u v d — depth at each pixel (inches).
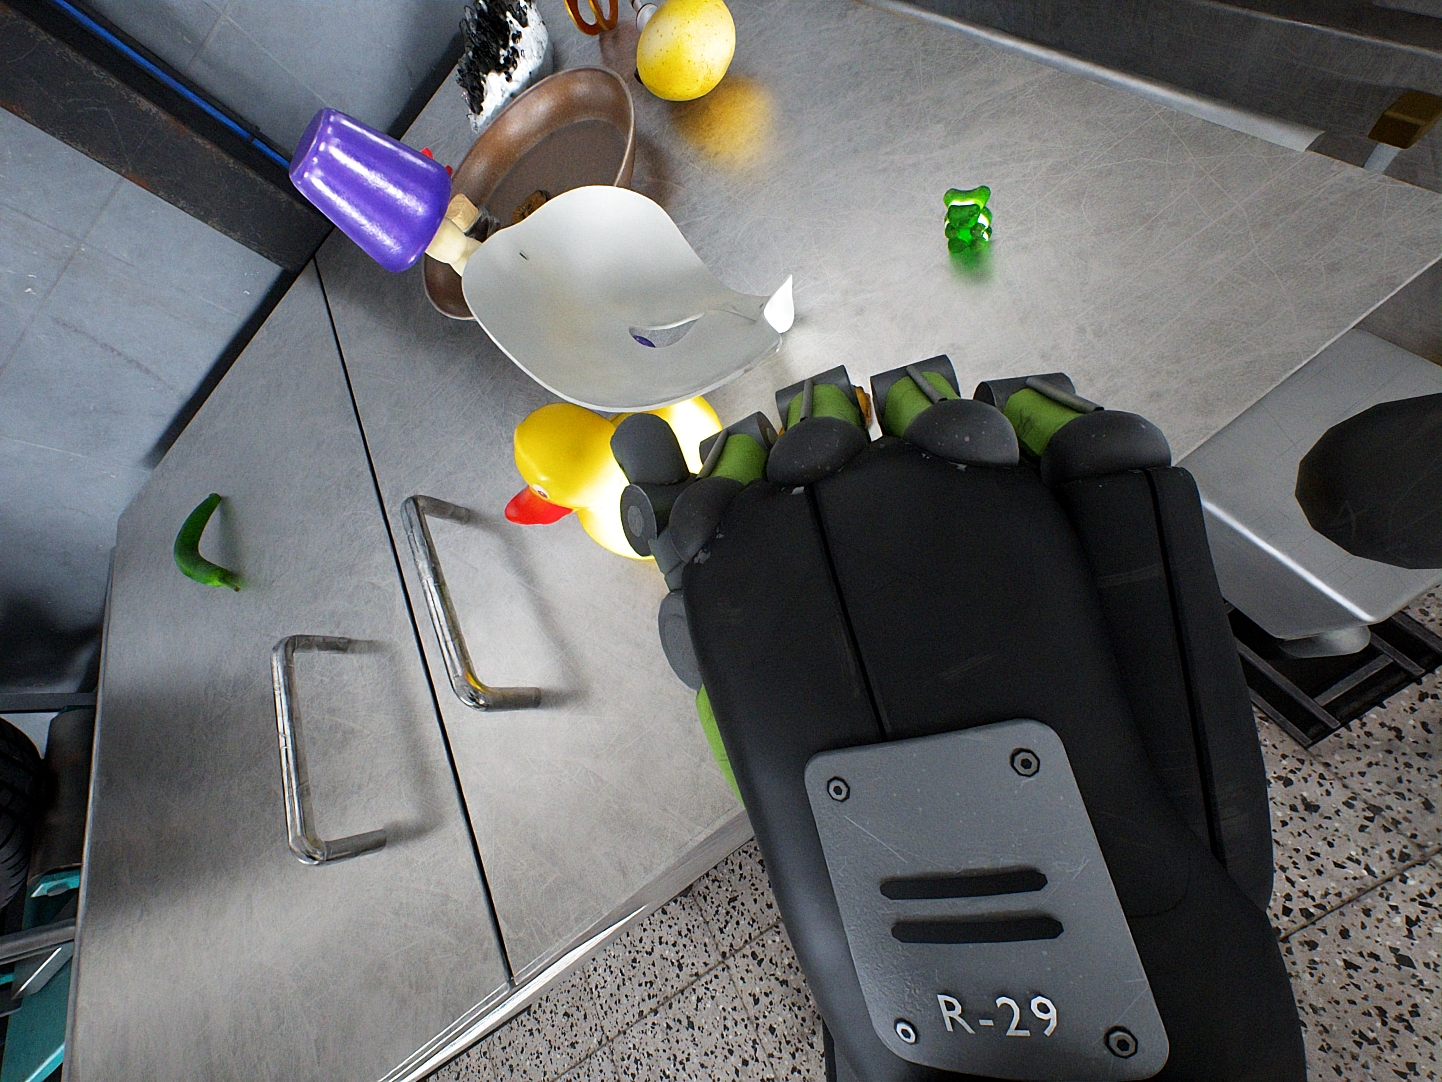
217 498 21.81
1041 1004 2.46
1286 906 25.10
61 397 26.81
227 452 23.07
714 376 8.28
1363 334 7.38
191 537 20.40
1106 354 7.80
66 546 31.74
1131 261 7.97
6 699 29.37
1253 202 7.43
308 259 24.92
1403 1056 22.50
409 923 11.24
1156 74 21.83
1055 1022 2.42
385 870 11.98
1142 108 8.48
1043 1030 2.45
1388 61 16.20
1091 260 8.24
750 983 35.10
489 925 10.27
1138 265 7.91
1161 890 2.47
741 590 3.30
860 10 12.01
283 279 28.14
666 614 4.65
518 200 16.54
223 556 20.46
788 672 3.10
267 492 20.10
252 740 16.03
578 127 16.01
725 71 13.07
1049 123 9.16
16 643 34.21
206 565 19.46
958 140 9.93
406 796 12.28
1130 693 2.77
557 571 11.89
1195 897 2.48
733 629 3.31
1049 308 8.35
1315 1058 23.56
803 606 3.08
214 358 29.00
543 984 19.34
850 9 12.17
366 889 12.10
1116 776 2.61
